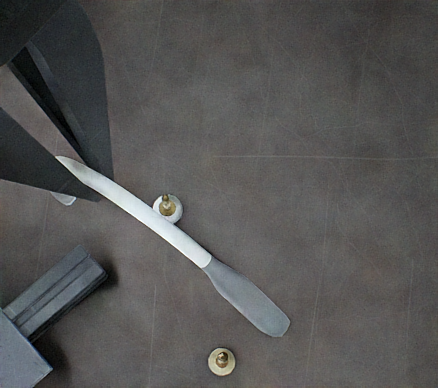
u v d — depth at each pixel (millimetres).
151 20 874
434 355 824
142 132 855
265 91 864
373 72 868
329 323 827
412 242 841
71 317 825
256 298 374
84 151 368
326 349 823
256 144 855
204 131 856
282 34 874
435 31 876
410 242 841
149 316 826
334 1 880
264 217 843
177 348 822
